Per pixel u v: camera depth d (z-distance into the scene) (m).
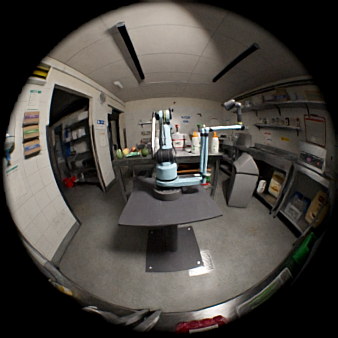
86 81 0.755
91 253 0.526
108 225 1.008
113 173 2.239
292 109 0.506
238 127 0.409
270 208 0.974
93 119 1.330
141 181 0.675
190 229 1.008
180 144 1.034
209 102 2.896
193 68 1.154
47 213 0.344
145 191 0.549
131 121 2.981
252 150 1.342
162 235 0.943
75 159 1.907
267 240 0.526
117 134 4.087
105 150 1.888
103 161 1.808
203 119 3.117
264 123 1.296
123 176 2.671
